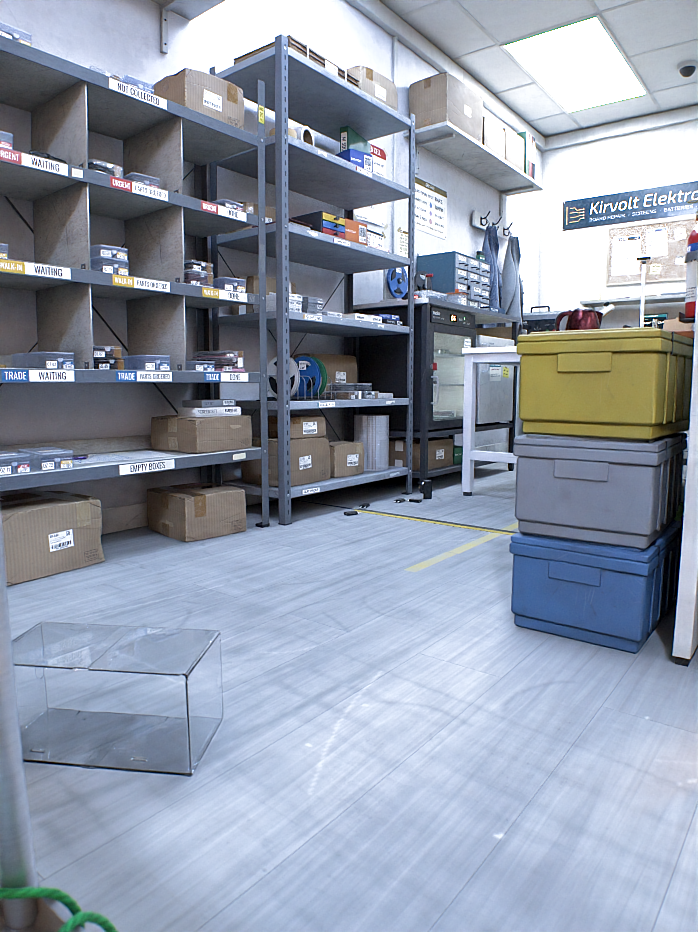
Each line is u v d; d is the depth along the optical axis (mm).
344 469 2768
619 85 4131
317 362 2616
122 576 1751
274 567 1848
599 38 3552
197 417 2175
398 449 3249
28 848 421
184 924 600
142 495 2382
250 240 2447
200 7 2276
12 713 408
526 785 825
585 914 610
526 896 636
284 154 2248
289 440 2385
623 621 1232
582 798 795
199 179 2439
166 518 2200
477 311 3382
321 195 2911
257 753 903
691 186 4487
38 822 743
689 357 1368
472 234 4287
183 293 2002
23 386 1995
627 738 933
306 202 2969
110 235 2192
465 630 1369
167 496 2181
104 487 2253
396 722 990
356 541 2158
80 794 801
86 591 1618
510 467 3940
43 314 1938
